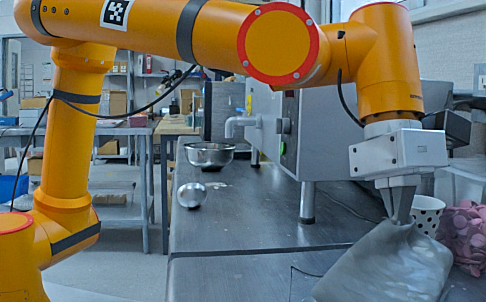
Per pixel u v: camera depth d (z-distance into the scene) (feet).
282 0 7.432
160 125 8.566
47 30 1.510
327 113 2.165
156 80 19.533
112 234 9.502
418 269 1.243
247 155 4.516
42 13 1.442
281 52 1.118
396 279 1.217
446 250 1.299
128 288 6.849
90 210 2.436
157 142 20.052
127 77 17.773
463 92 2.384
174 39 1.264
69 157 2.102
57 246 2.085
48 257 2.031
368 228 2.257
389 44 1.326
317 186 3.296
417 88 1.317
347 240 2.068
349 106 2.180
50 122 2.061
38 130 7.470
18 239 1.812
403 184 1.271
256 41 1.138
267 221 2.375
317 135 2.176
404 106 1.283
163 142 8.041
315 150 2.189
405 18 1.361
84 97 2.041
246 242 2.030
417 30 3.020
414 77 1.319
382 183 1.389
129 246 8.815
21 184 8.883
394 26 1.335
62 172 2.111
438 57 2.759
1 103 18.285
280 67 1.126
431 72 2.864
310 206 2.315
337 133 2.194
